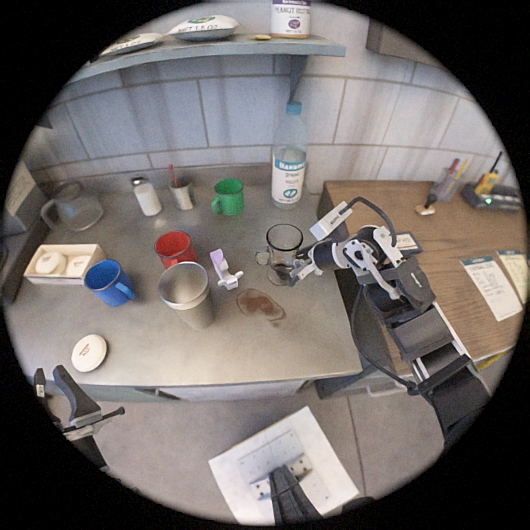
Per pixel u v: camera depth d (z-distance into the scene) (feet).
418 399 3.743
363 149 2.490
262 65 1.800
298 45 1.183
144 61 1.169
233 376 1.451
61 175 2.390
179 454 3.278
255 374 1.460
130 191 2.620
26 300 1.738
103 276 1.763
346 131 2.317
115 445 3.270
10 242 1.860
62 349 1.509
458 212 2.466
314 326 1.658
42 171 2.299
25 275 1.717
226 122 2.174
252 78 1.879
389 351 1.550
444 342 0.996
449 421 0.625
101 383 1.390
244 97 2.003
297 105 1.702
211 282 1.882
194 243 2.142
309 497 1.888
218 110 2.077
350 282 2.221
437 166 2.687
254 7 1.429
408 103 2.081
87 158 2.287
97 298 1.778
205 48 1.162
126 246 2.118
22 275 1.833
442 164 2.664
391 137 2.380
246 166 2.506
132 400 3.222
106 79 1.718
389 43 1.445
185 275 1.469
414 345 1.004
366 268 1.175
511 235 2.265
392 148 2.487
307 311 1.730
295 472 2.027
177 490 2.936
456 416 0.622
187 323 1.550
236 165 2.490
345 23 1.532
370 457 3.237
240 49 1.184
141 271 1.945
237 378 1.444
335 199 2.548
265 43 1.167
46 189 2.429
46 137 1.999
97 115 1.956
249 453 2.175
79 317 1.671
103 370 1.442
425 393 0.973
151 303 1.762
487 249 2.123
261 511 1.827
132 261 2.010
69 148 2.160
